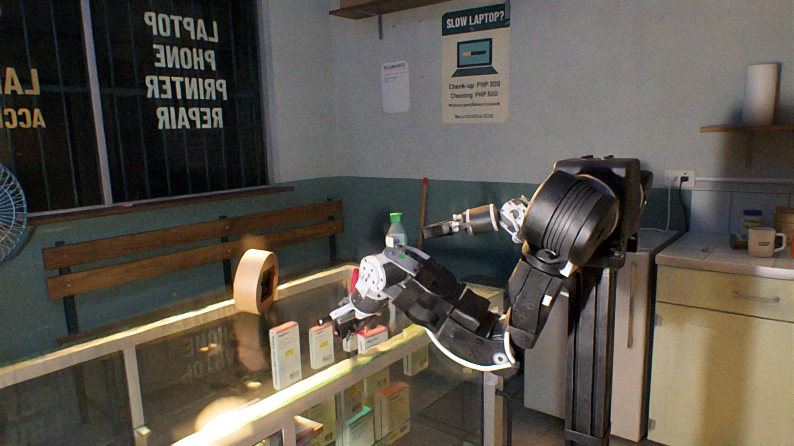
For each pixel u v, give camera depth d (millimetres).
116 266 2538
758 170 2218
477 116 2985
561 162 826
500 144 2927
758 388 1844
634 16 2417
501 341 773
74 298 2476
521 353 776
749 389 1862
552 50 2671
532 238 712
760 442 1866
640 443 2232
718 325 1896
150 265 2666
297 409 793
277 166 3338
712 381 1932
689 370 1975
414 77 3207
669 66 2362
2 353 2273
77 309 2490
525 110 2808
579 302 867
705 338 1925
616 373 2176
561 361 2318
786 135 2141
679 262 1934
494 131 2937
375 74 3386
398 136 3349
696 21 2272
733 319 1863
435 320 848
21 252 2295
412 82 3221
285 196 3380
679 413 2020
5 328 2273
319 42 3485
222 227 2964
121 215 2608
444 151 3157
